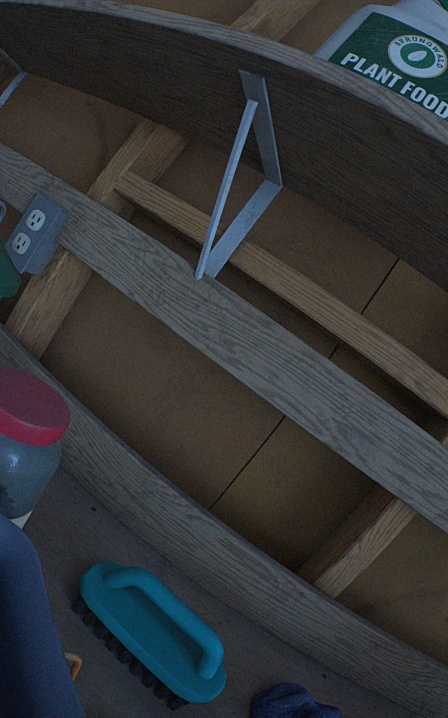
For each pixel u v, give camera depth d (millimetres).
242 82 256
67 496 415
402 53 245
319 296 422
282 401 403
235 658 324
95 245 462
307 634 380
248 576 400
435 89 240
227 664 310
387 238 372
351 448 385
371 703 334
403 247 364
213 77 278
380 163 255
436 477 362
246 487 518
